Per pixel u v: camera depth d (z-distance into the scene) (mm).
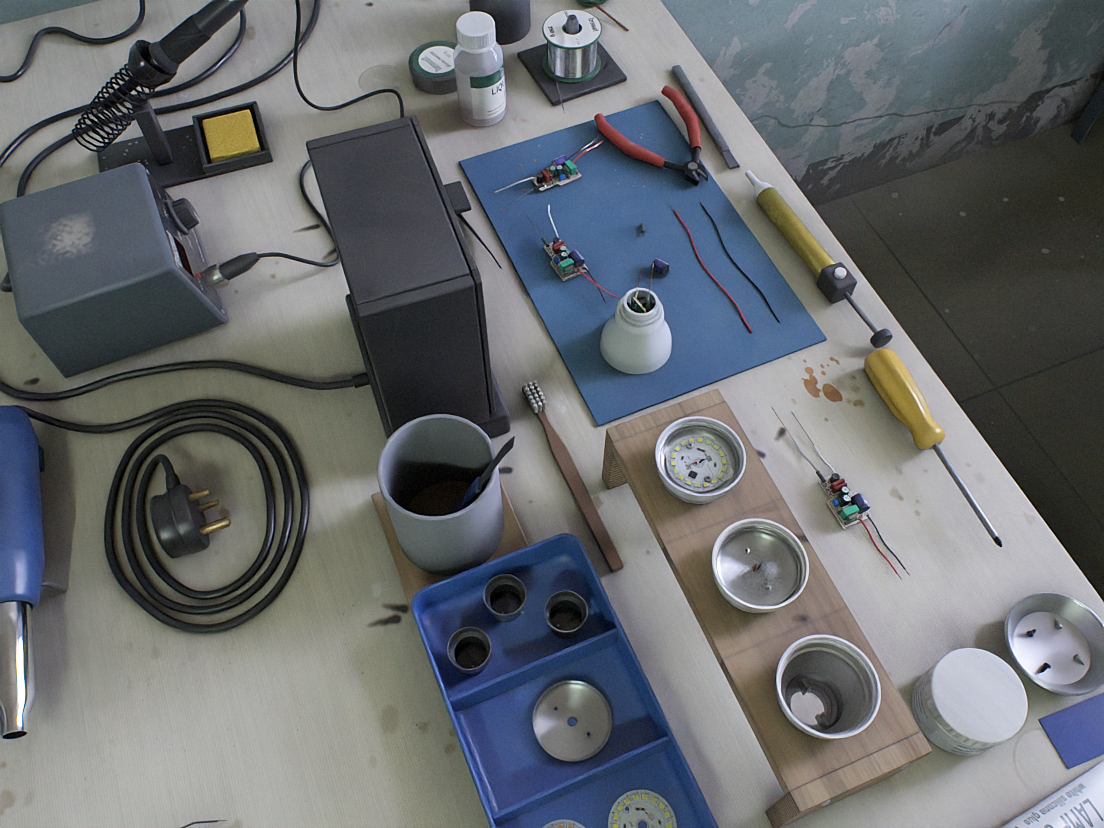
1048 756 595
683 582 580
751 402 729
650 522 607
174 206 753
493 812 575
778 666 533
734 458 612
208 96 900
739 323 764
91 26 963
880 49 1545
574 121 887
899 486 692
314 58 935
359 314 546
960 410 724
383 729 607
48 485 698
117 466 705
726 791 586
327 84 916
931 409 725
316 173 602
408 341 579
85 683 623
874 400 729
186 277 711
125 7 978
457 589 637
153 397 736
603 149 864
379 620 643
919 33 1550
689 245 806
